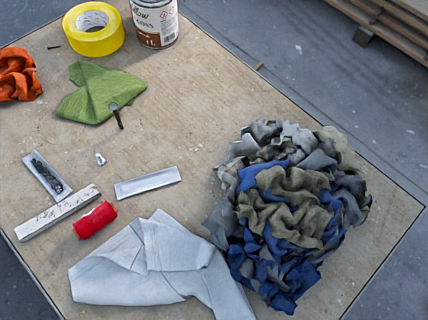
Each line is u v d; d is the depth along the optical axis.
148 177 0.651
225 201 0.569
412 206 0.654
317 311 0.561
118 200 0.633
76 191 0.637
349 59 1.841
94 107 0.706
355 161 0.612
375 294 1.293
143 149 0.684
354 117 1.666
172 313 0.550
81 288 0.553
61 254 0.584
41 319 1.204
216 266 0.581
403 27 1.731
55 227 0.605
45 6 1.923
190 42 0.824
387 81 1.782
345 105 1.697
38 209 0.618
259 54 1.828
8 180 0.641
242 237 0.557
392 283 1.315
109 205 0.590
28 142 0.680
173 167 0.665
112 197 0.635
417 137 1.629
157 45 0.795
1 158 0.661
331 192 0.590
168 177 0.651
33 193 0.632
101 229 0.607
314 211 0.527
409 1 1.600
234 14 1.962
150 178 0.649
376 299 1.285
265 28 1.921
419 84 1.782
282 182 0.560
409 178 1.526
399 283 1.316
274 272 0.538
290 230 0.526
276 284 0.535
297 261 0.543
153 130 0.705
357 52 1.868
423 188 1.507
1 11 1.889
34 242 0.591
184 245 0.586
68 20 0.772
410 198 0.661
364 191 0.600
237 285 0.564
